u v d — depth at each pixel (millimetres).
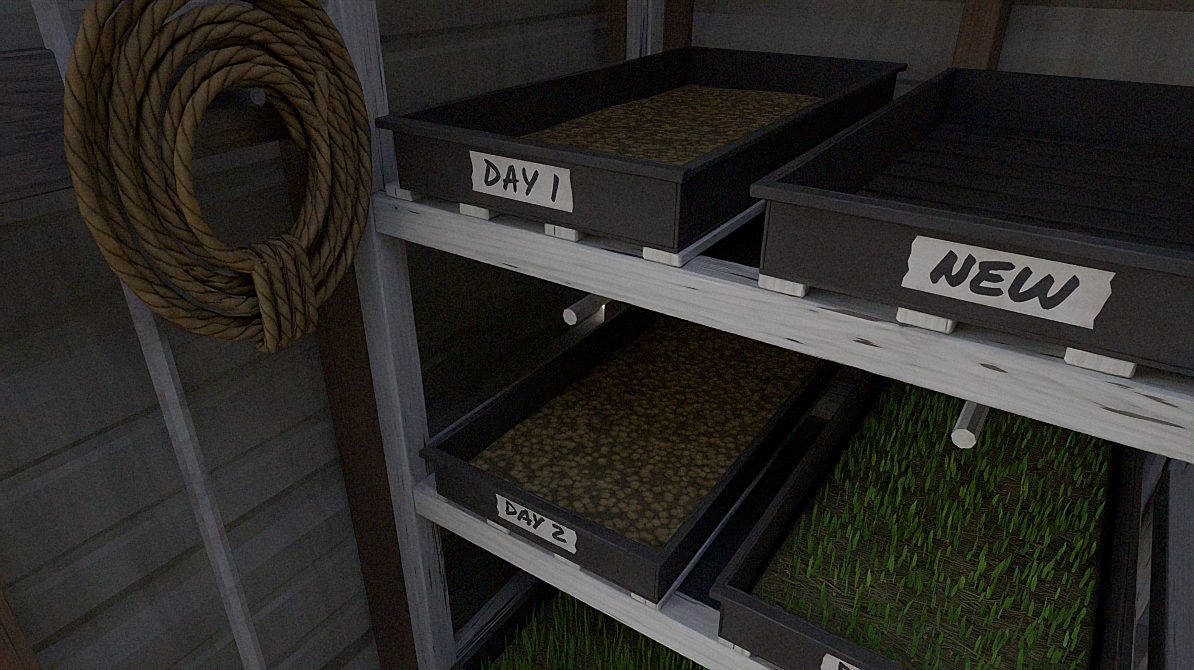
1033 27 929
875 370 475
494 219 624
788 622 589
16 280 611
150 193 524
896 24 1011
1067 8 902
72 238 638
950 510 759
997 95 836
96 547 730
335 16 623
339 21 622
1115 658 561
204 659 868
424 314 1017
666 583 688
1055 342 406
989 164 712
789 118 621
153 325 594
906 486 789
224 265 581
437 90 930
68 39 496
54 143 509
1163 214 577
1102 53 884
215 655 878
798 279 477
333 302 821
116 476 724
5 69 476
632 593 701
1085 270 384
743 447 868
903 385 968
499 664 993
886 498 763
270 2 554
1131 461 770
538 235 593
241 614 744
